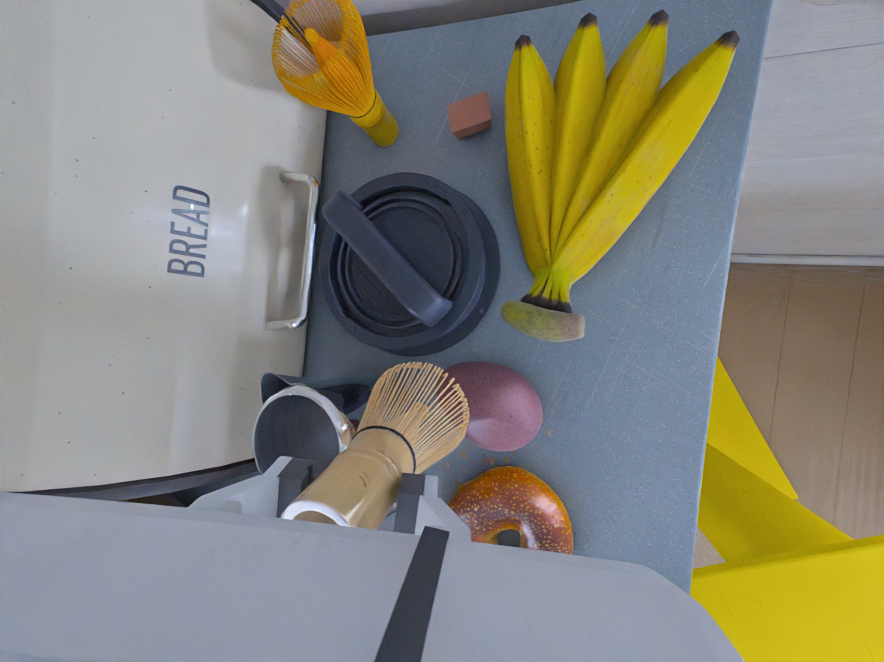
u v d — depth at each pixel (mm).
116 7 219
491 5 303
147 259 233
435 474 300
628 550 258
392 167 312
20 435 217
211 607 72
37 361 216
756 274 993
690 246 246
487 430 228
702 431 244
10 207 210
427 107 302
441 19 321
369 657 67
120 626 68
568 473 269
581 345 267
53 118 212
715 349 242
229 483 364
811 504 962
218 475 267
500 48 284
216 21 245
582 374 267
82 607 70
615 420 260
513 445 234
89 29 216
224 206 256
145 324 235
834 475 949
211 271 255
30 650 63
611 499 261
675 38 250
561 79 226
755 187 575
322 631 70
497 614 79
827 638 291
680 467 248
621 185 223
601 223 227
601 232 228
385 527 313
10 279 212
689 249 247
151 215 233
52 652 63
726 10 242
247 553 85
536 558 96
